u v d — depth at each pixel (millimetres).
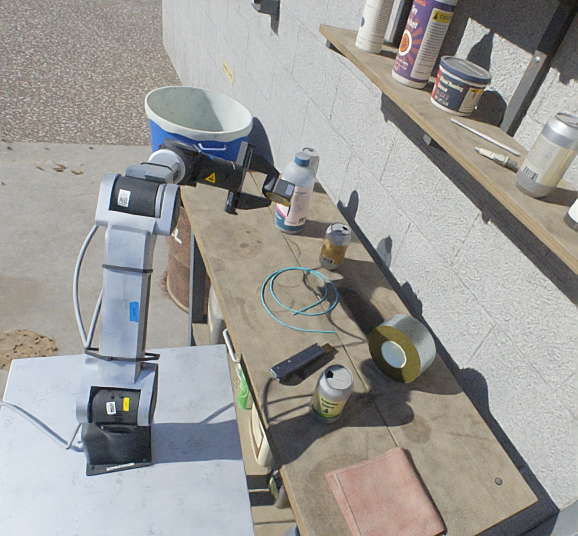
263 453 1323
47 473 646
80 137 2809
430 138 858
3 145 2524
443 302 1205
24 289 1885
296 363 911
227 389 824
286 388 891
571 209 681
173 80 3779
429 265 1236
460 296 1144
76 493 638
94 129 2917
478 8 974
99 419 600
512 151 841
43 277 1956
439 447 892
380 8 1014
